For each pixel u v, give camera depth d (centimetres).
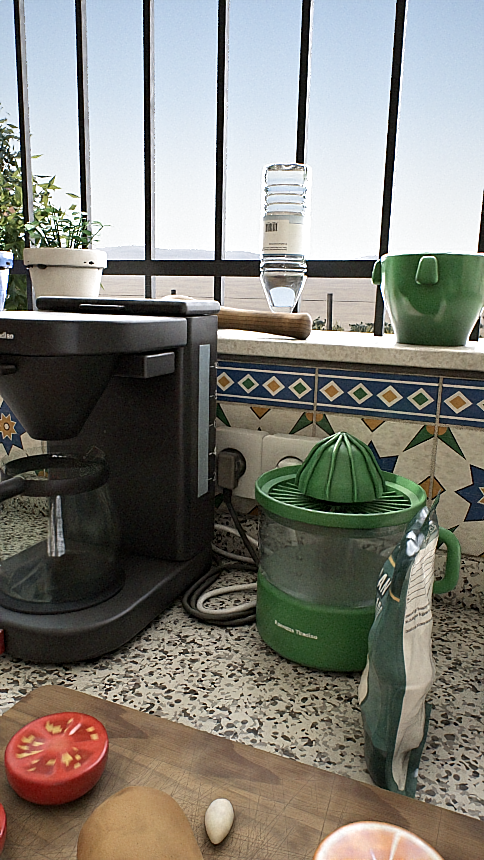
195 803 38.4
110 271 101.7
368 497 55.4
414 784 43.2
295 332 74.5
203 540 71.5
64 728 41.1
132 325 53.4
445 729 48.9
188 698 51.9
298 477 58.8
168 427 65.3
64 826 36.5
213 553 79.1
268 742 47.0
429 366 65.8
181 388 64.1
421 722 44.4
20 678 54.0
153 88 94.1
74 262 88.2
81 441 70.1
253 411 76.1
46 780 36.6
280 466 70.6
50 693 48.6
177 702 51.3
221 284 94.4
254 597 69.6
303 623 54.5
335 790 39.7
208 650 59.0
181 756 42.3
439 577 68.9
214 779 40.4
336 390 71.2
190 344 63.6
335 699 52.2
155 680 54.2
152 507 68.0
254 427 76.5
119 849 28.9
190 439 65.9
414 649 41.8
